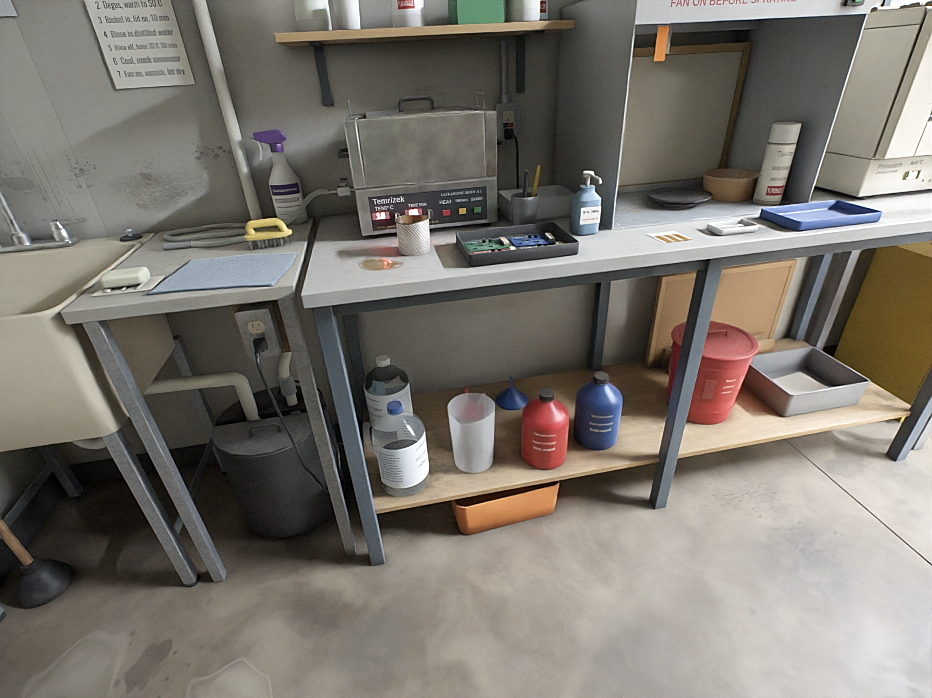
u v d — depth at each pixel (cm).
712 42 142.9
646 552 142.2
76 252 130.5
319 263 110.0
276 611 132.3
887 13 117.0
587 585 134.2
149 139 129.6
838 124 132.9
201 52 122.5
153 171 133.4
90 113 124.4
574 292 178.1
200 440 179.0
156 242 131.4
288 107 132.0
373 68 131.3
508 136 138.8
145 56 120.4
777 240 109.7
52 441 108.0
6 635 130.3
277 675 118.1
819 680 111.2
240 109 130.1
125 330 118.5
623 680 113.3
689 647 118.9
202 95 127.0
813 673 112.6
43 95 120.7
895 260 178.2
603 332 182.1
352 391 181.0
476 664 118.0
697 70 138.6
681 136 147.2
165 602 136.2
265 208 143.6
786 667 113.9
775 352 177.7
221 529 157.4
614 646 120.0
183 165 134.1
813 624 122.1
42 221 134.3
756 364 178.6
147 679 118.8
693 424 160.4
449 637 123.9
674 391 134.7
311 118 134.4
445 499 139.2
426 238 111.1
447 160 117.2
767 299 184.9
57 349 97.4
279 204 136.4
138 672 120.3
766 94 135.4
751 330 191.2
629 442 154.5
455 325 175.4
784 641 119.0
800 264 191.3
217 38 121.7
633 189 151.6
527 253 103.4
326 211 147.3
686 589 131.8
